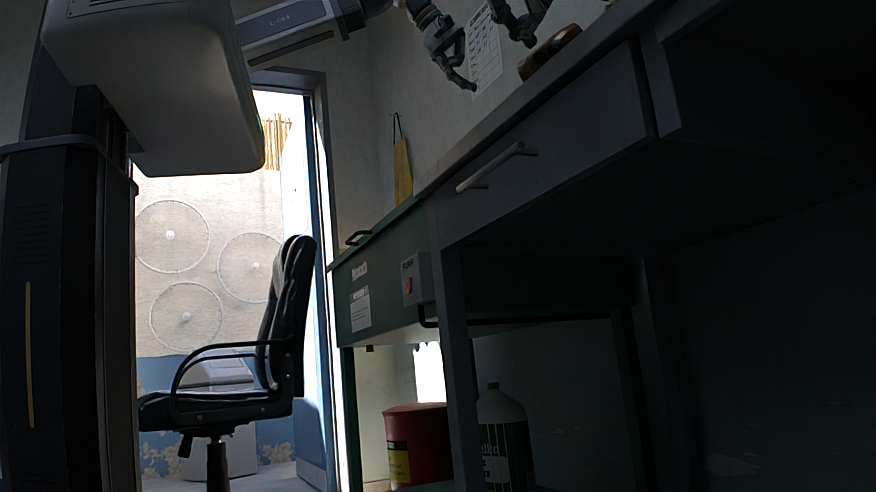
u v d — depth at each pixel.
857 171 0.735
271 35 1.186
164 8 0.745
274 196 4.669
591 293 1.245
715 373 1.171
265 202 4.629
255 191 4.615
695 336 1.218
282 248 2.112
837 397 0.909
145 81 0.889
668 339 1.208
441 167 0.968
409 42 2.584
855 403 0.871
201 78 0.904
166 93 0.935
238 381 3.800
